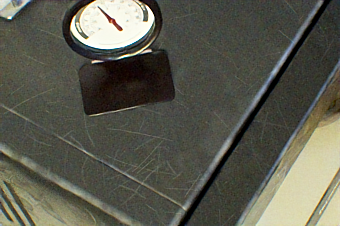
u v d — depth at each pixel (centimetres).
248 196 55.3
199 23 60.9
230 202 55.2
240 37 60.1
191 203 55.5
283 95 58.1
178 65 59.6
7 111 59.3
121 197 55.8
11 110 59.3
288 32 59.9
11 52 61.3
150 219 55.0
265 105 57.9
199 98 58.4
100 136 57.8
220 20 60.8
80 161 57.2
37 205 65.4
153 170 56.4
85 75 59.8
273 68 58.9
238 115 57.6
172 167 56.4
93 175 56.7
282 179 59.4
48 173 57.1
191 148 56.9
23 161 57.7
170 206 55.3
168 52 60.1
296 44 59.9
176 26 61.0
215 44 60.0
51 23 62.0
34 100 59.4
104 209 55.8
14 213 72.6
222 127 57.3
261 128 57.2
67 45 61.1
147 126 57.8
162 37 60.7
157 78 59.2
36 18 62.3
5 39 61.8
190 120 57.7
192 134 57.3
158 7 55.3
